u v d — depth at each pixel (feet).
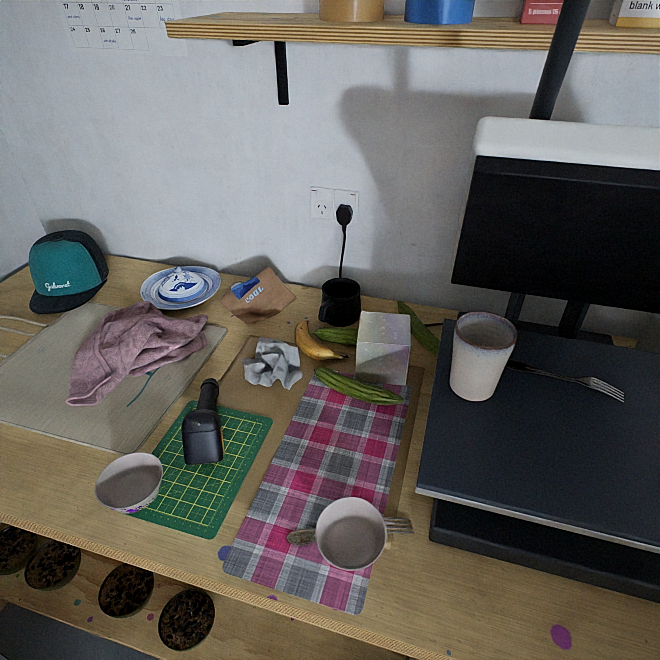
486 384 2.250
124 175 3.924
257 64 3.088
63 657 4.118
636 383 2.458
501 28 2.079
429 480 1.994
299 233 3.779
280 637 3.610
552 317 3.587
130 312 3.578
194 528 2.257
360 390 2.856
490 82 2.775
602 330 3.534
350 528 2.213
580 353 2.650
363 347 2.884
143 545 2.202
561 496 1.932
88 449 2.643
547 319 3.610
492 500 1.919
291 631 3.642
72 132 3.815
